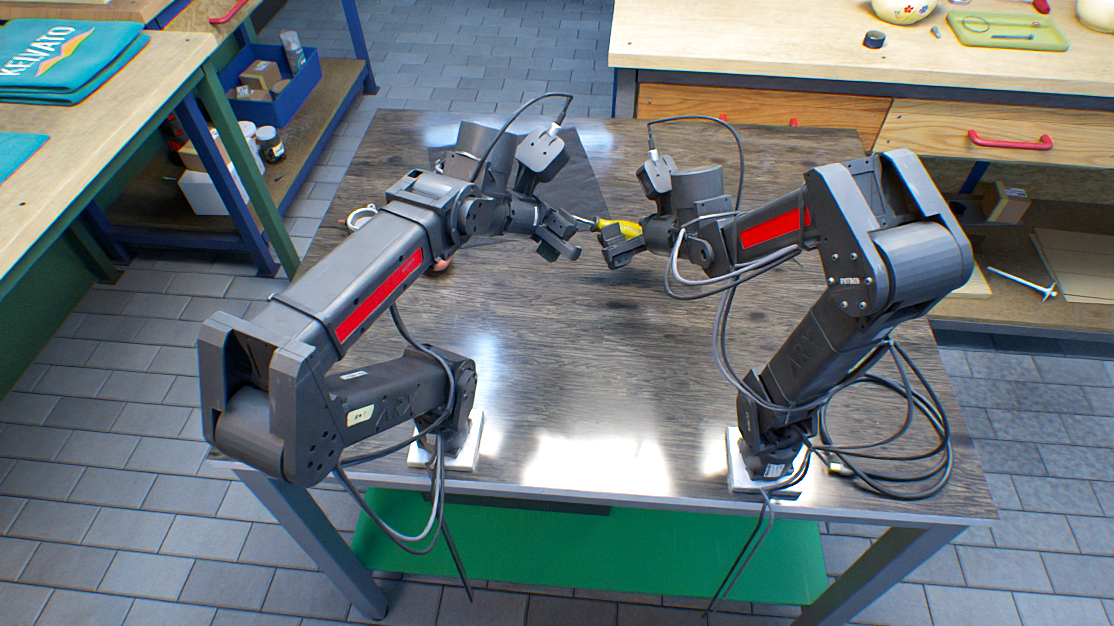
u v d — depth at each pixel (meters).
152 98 1.240
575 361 0.883
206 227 1.994
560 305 0.950
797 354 0.592
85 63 1.256
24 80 1.204
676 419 0.823
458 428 0.721
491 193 0.645
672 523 1.296
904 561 0.877
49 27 1.357
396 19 3.254
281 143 2.175
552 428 0.815
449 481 0.774
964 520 0.740
